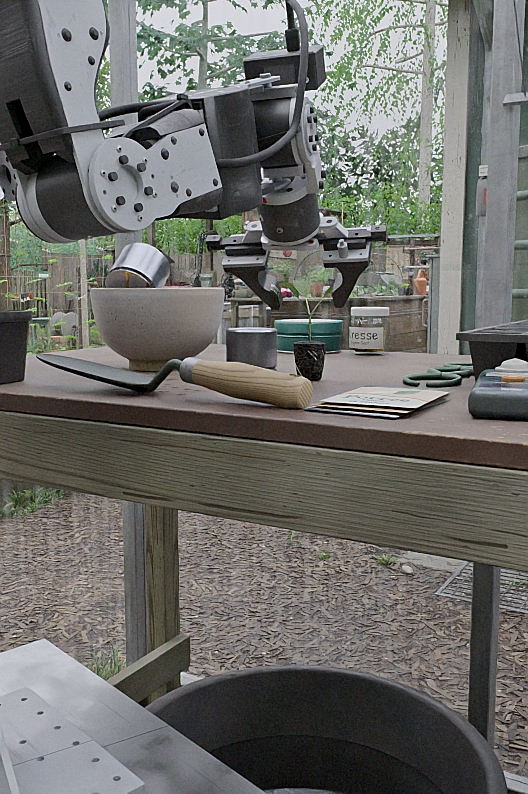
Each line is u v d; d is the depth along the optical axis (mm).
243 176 604
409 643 1996
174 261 17192
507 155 1078
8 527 2961
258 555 2645
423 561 2582
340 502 574
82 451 700
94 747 717
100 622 2121
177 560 1435
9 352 804
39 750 713
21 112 499
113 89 1407
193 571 2498
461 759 1049
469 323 3183
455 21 3047
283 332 1160
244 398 664
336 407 622
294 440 590
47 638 2030
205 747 1175
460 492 527
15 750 713
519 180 2437
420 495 541
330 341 1156
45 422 719
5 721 760
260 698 1214
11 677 866
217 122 574
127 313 878
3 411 751
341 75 16875
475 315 3094
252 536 2840
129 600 1536
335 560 2591
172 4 19796
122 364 1003
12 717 767
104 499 3338
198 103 559
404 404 610
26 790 657
